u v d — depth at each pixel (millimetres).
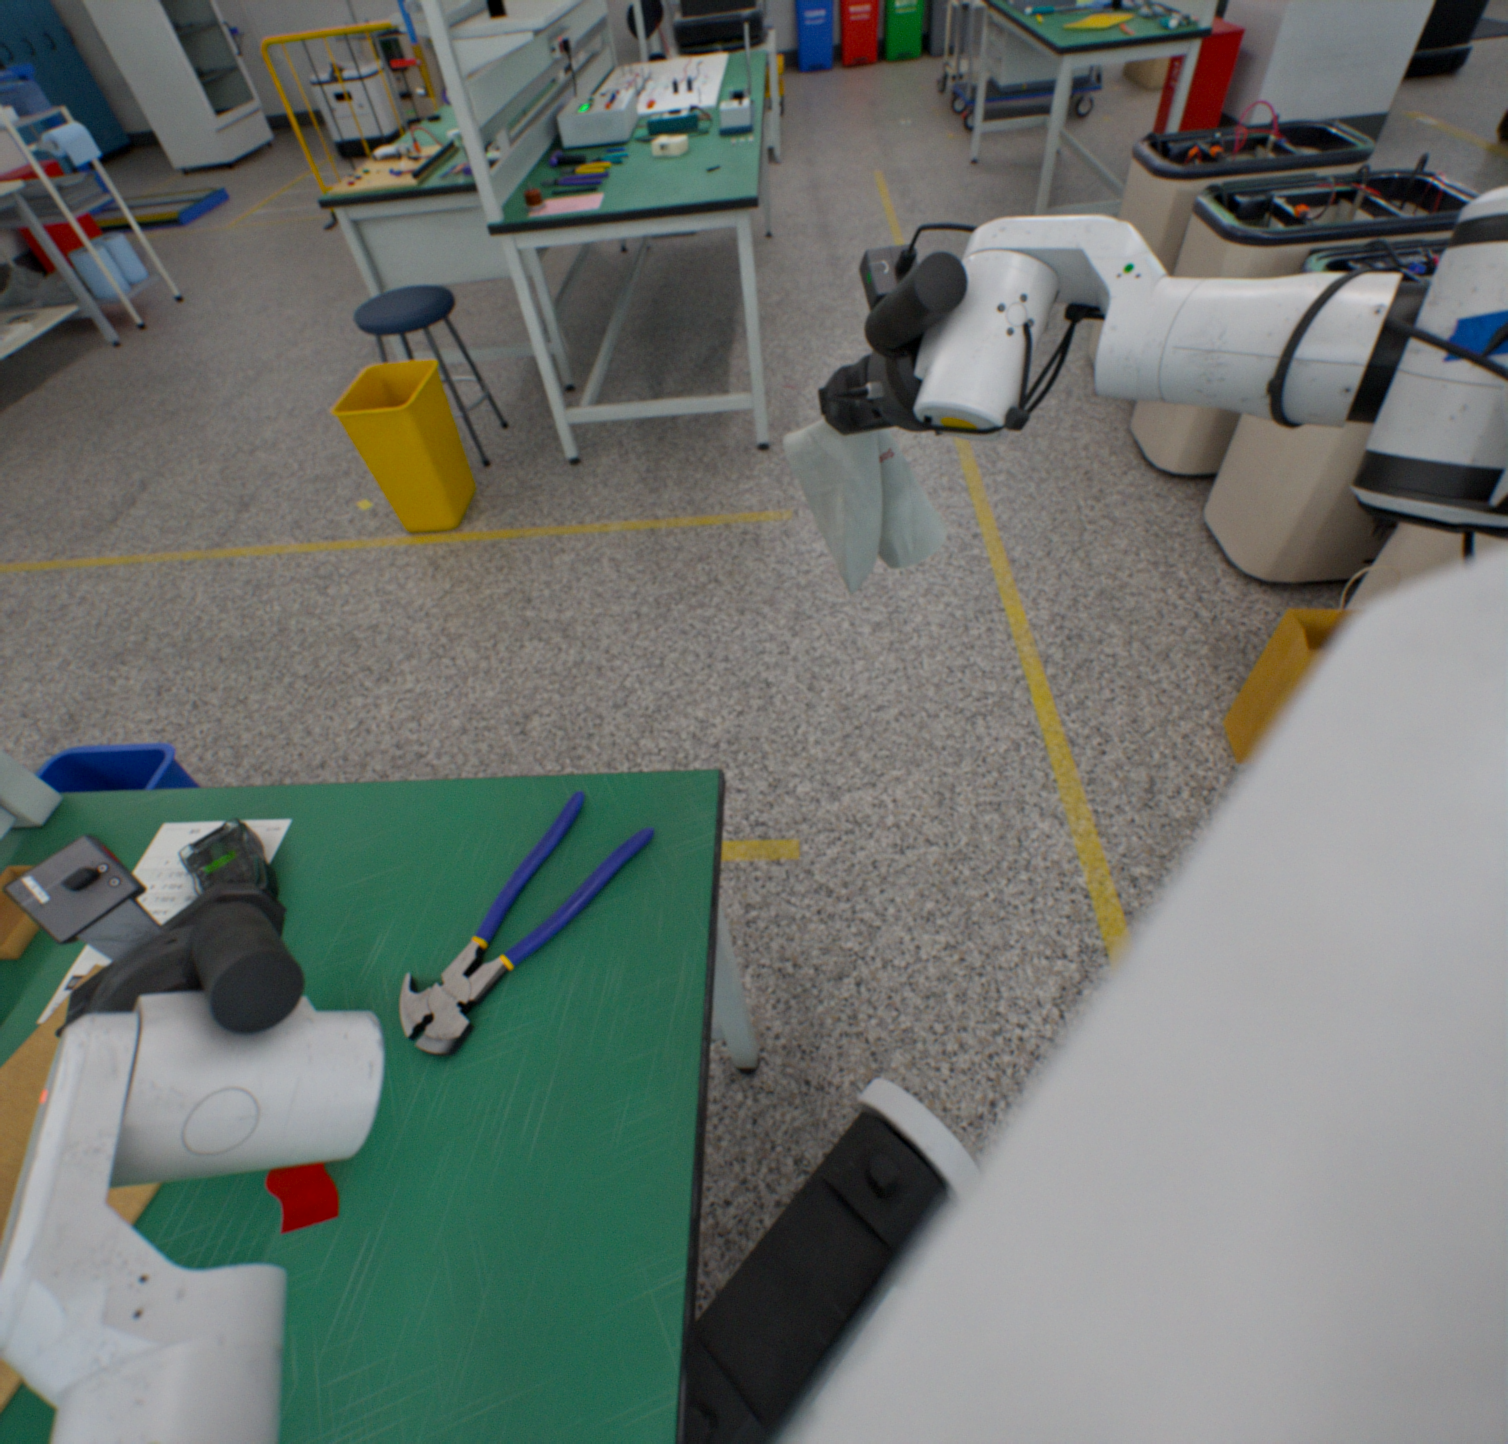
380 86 6568
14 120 3730
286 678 2179
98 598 2547
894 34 7154
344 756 1953
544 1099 596
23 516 2982
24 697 2240
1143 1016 66
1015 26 3808
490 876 737
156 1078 302
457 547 2536
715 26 4918
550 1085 602
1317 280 382
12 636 2451
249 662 2244
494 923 689
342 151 6766
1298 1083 53
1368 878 63
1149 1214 51
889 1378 53
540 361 2538
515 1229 540
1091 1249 52
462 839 769
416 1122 594
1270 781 82
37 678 2293
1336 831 70
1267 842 74
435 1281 524
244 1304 272
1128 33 3122
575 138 2714
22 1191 273
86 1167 271
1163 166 2283
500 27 1931
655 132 2778
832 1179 1046
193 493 2968
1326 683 91
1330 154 2199
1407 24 3879
